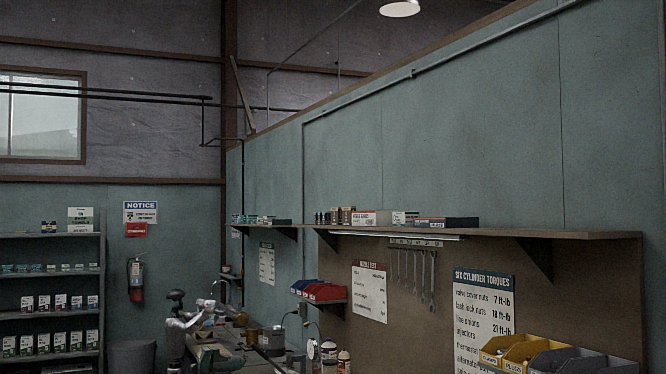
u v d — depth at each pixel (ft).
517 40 6.663
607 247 5.389
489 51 7.129
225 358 10.688
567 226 5.932
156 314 20.329
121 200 20.079
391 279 9.215
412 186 8.785
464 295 7.405
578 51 5.827
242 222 16.301
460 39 7.692
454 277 7.612
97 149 19.892
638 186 5.171
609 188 5.459
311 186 12.776
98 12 20.136
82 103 19.753
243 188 18.293
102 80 20.064
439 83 8.141
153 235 20.435
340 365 10.139
